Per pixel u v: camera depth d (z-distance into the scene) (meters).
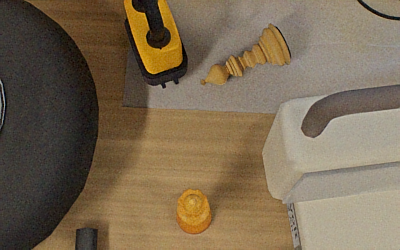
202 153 0.454
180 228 0.434
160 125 0.462
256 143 0.457
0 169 0.370
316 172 0.284
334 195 0.354
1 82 0.395
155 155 0.454
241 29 0.490
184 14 0.495
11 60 0.396
